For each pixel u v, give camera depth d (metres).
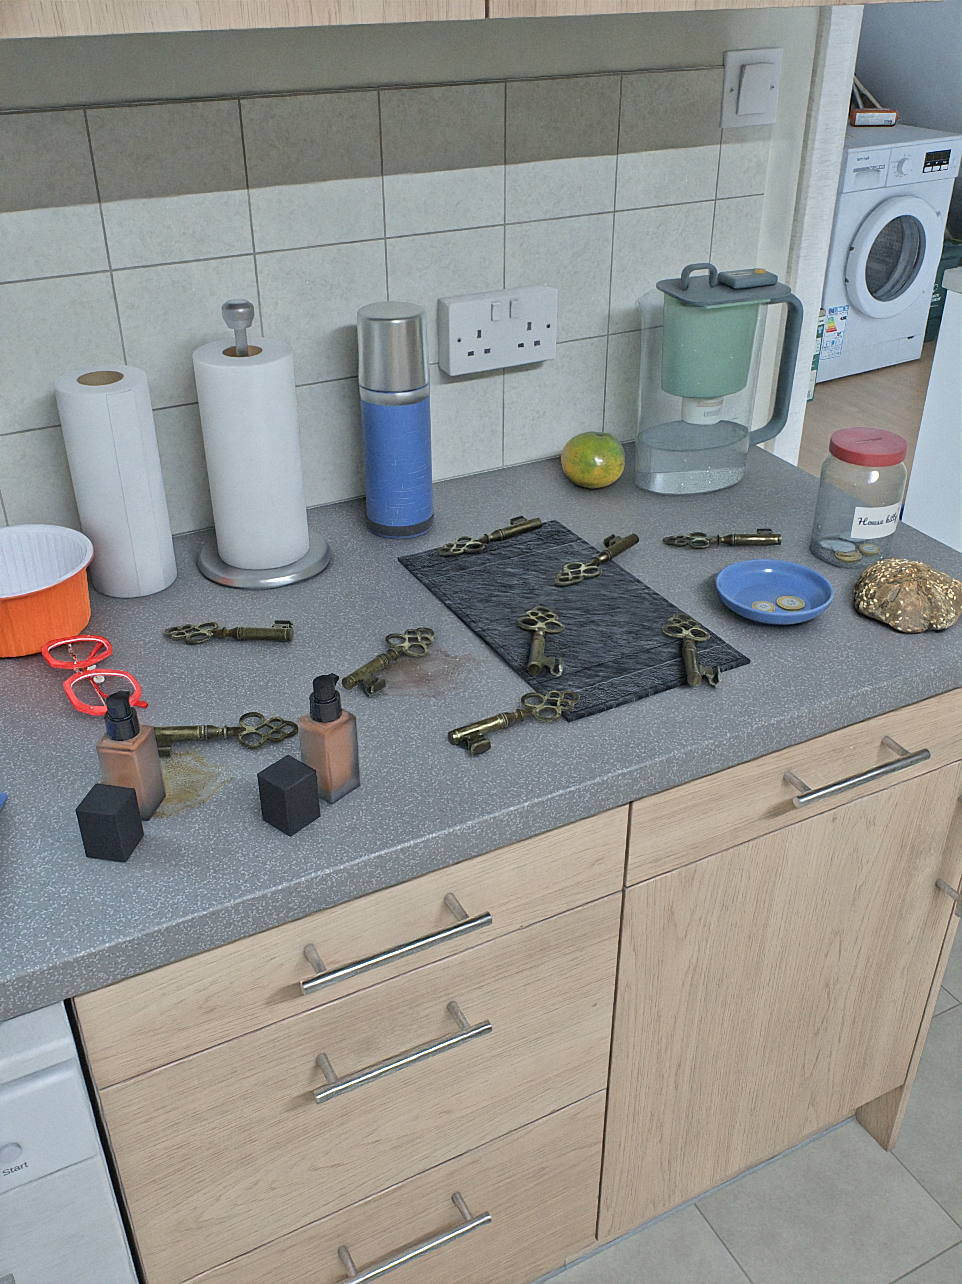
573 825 1.058
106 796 0.893
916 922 1.433
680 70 1.399
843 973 1.409
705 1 1.030
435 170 1.317
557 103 1.347
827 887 1.303
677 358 1.374
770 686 1.103
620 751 1.017
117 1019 0.916
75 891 0.872
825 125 1.518
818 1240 1.597
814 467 3.856
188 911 0.854
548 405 1.533
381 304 1.284
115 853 0.895
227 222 1.239
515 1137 1.247
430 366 1.428
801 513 1.425
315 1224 1.156
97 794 0.895
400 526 1.359
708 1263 1.571
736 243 1.551
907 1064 1.606
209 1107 1.010
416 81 1.268
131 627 1.199
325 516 1.422
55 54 1.102
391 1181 1.181
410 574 1.295
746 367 1.405
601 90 1.364
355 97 1.240
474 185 1.346
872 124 4.478
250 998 0.972
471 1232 1.294
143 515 1.211
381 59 1.240
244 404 1.181
